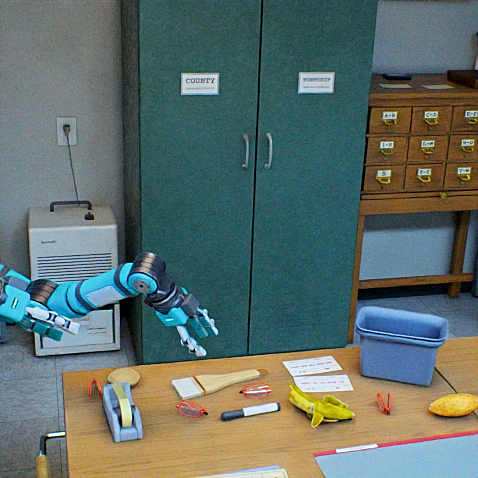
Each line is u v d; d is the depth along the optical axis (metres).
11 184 3.628
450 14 3.810
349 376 2.018
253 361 2.070
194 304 1.725
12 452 2.964
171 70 2.982
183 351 3.412
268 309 3.432
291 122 3.159
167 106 3.026
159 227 3.190
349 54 3.114
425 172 3.563
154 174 3.109
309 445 1.748
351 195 3.330
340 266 3.437
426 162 3.557
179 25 2.931
